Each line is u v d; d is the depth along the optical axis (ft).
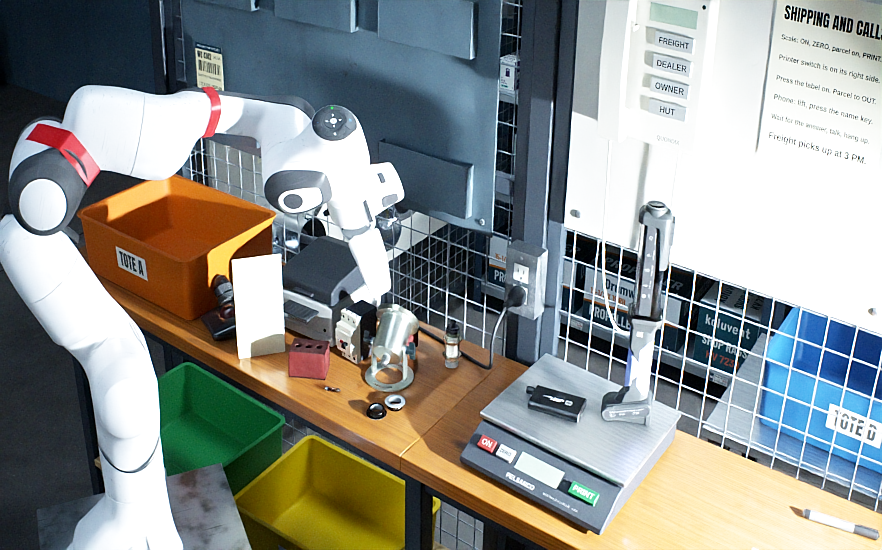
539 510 4.997
